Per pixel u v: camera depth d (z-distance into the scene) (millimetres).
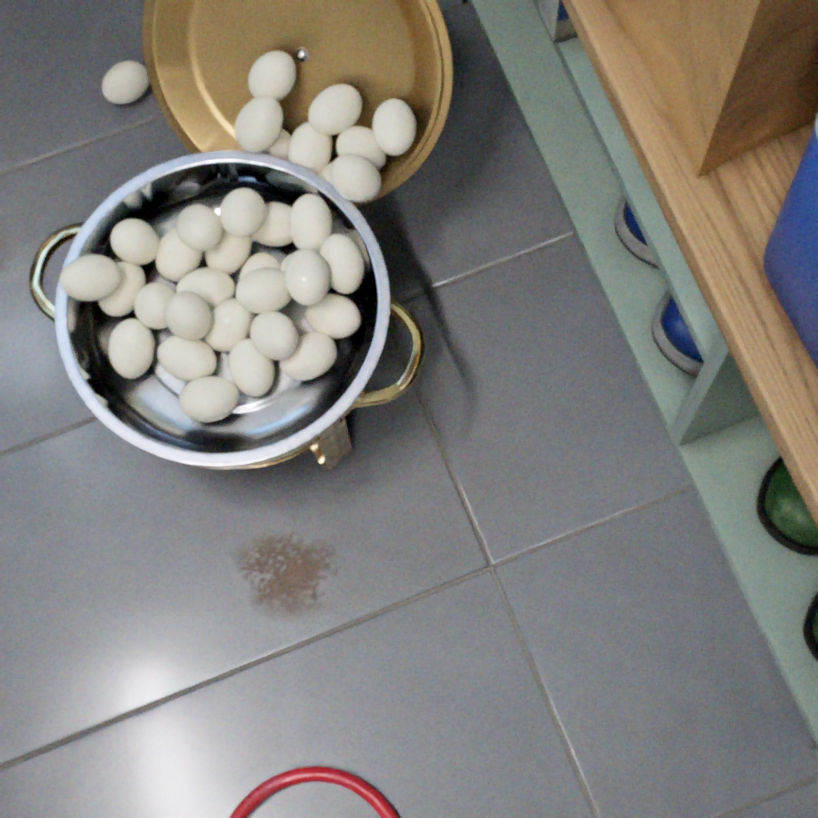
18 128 1716
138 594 1565
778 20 996
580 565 1562
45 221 1683
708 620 1543
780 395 1129
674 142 1188
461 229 1669
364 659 1542
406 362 1630
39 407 1624
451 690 1531
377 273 1436
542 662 1535
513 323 1637
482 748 1515
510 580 1559
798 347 1139
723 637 1538
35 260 1466
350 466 1597
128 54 1739
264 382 1431
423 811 1499
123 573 1571
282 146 1489
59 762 1521
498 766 1510
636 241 1561
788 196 1054
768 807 1493
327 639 1548
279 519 1583
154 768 1517
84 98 1725
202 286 1446
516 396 1614
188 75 1515
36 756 1523
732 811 1494
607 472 1589
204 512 1587
